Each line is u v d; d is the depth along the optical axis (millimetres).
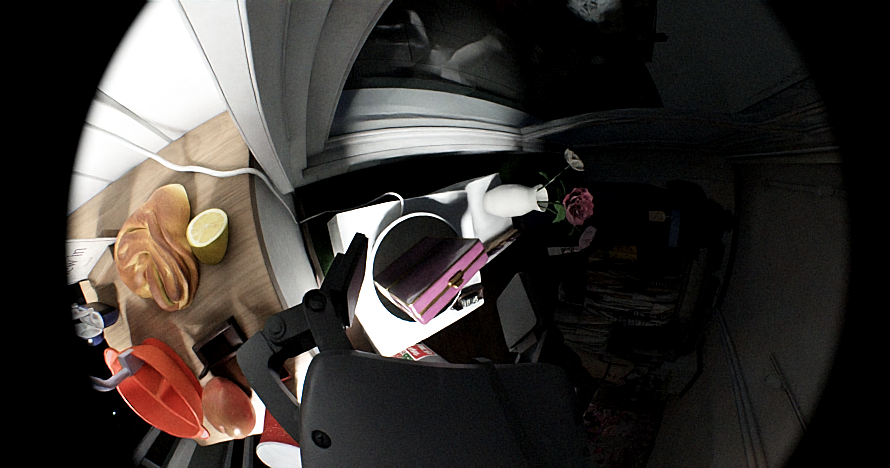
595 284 1919
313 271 690
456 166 1126
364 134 519
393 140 633
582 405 62
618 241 734
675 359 1038
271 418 61
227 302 88
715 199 621
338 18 65
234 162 87
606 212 726
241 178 100
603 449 1071
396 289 365
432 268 376
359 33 109
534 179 1711
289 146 253
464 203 571
